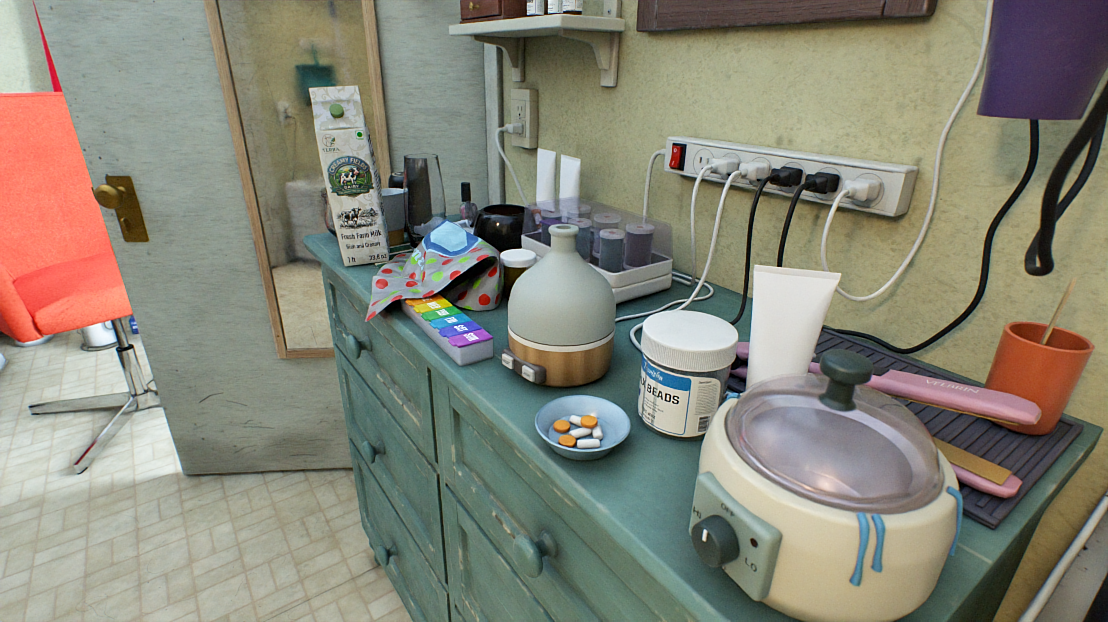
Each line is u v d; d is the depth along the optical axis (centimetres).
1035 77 39.3
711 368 45.4
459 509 71.7
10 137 164.4
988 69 42.2
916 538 28.9
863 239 66.7
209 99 123.6
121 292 160.2
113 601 125.5
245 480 162.0
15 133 165.3
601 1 92.6
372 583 130.5
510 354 56.8
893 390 45.4
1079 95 39.0
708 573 35.9
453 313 66.6
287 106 124.8
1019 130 52.8
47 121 171.0
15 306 142.4
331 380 153.8
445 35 122.3
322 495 156.8
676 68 83.3
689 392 46.4
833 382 32.8
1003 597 61.1
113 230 133.1
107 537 142.2
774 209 75.3
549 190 103.5
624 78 92.3
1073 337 48.6
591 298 53.0
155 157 127.4
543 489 51.2
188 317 143.2
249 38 119.0
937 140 58.3
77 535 142.7
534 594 58.9
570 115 105.6
